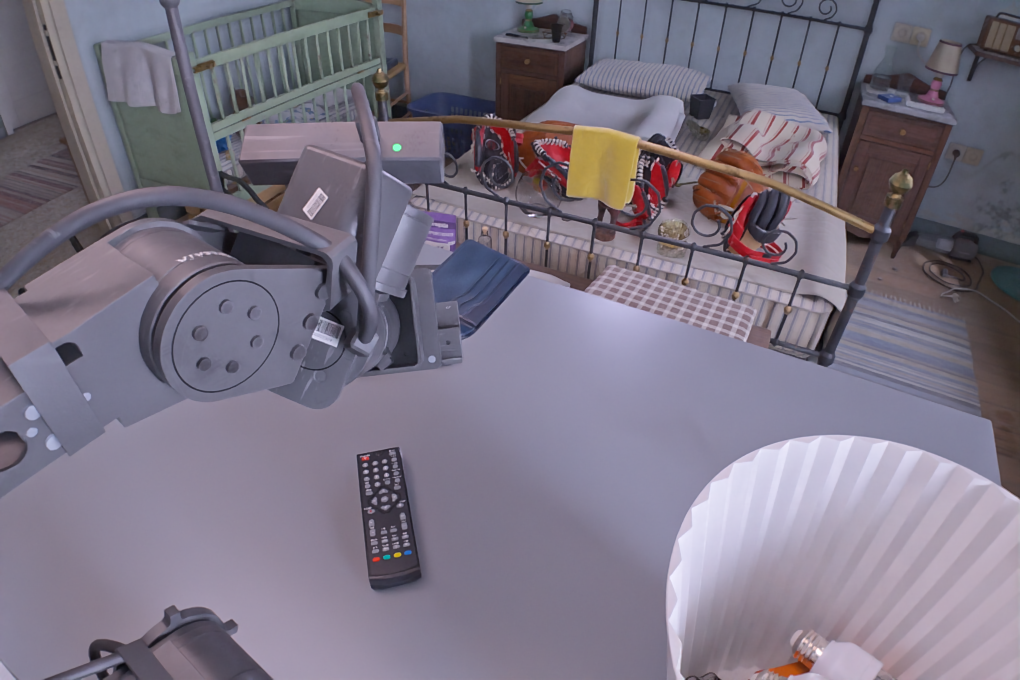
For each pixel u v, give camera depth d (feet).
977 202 9.330
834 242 5.834
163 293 0.692
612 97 8.718
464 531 2.024
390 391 2.545
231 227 0.875
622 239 5.810
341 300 0.980
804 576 1.468
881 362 7.335
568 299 3.124
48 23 6.849
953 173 9.275
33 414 0.612
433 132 1.184
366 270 0.900
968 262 9.484
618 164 4.863
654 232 5.945
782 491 1.327
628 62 9.821
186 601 1.770
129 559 1.866
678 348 2.833
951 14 8.075
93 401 0.678
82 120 7.730
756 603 1.507
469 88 12.383
